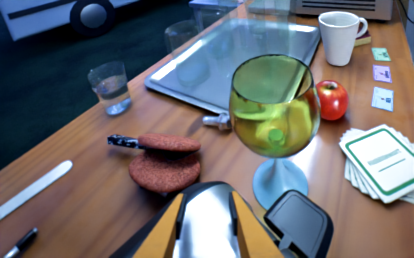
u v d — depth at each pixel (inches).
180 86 21.35
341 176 11.86
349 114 15.82
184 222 5.06
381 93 17.22
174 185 11.04
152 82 21.79
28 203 12.00
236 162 13.48
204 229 4.89
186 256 4.45
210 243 4.63
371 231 9.38
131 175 11.28
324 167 12.48
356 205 10.43
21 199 12.13
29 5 110.40
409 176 10.94
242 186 12.06
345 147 13.06
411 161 11.64
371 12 28.28
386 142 12.94
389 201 10.06
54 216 11.28
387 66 20.27
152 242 3.17
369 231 9.39
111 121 17.81
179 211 4.39
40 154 15.20
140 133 16.38
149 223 5.33
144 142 12.26
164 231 3.49
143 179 11.00
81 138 16.35
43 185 12.88
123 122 17.60
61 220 11.08
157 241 3.20
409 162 11.61
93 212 11.38
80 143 15.90
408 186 10.52
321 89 15.45
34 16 112.43
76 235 10.40
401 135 13.36
